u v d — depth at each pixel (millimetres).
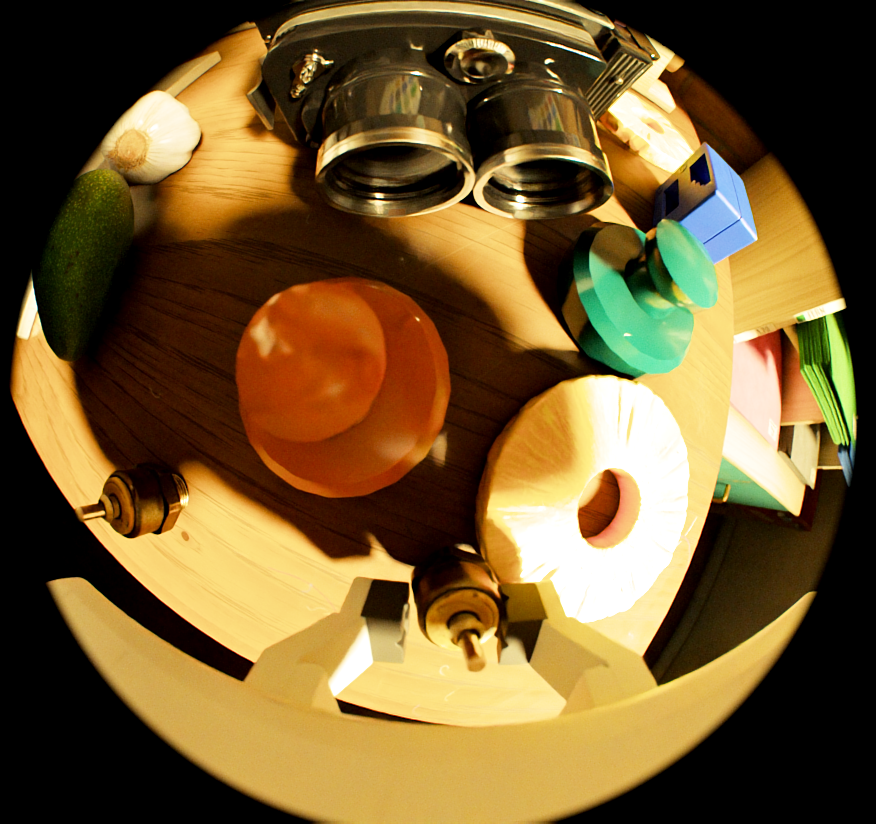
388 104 50
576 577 83
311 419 50
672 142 110
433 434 79
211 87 102
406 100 51
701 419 106
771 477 295
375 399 56
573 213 90
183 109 64
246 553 87
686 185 83
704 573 1034
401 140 52
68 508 792
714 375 109
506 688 90
